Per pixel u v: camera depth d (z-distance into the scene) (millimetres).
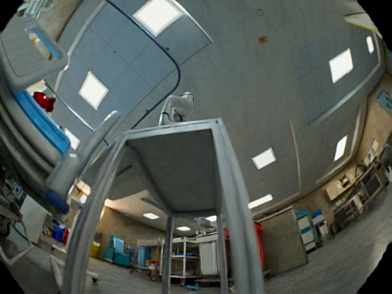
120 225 4841
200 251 1735
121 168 818
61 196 194
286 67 1596
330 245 1034
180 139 450
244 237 175
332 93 1807
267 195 4353
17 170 344
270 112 2152
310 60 1507
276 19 1107
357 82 1339
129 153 493
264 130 2403
